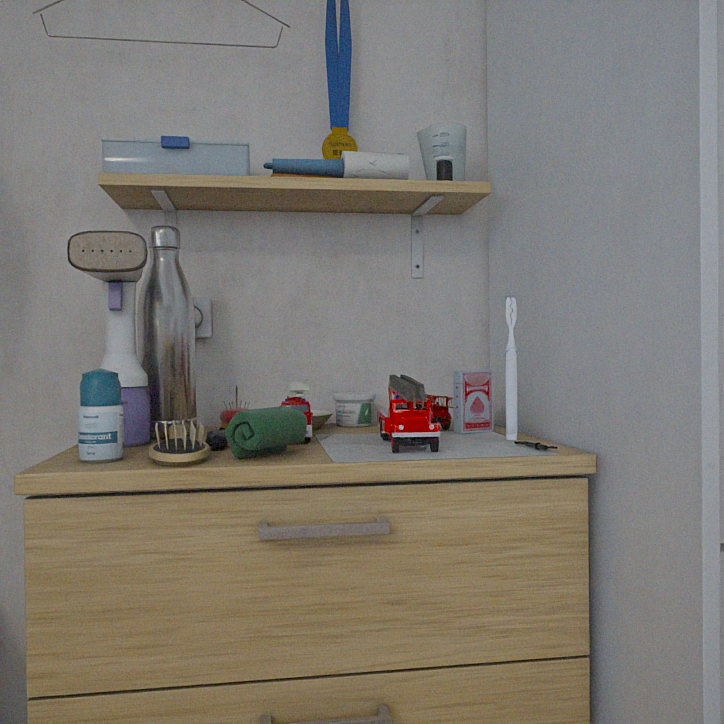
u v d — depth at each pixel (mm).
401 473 766
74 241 857
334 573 766
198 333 1136
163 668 742
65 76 1147
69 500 726
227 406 1189
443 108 1237
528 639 799
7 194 1136
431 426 803
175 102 1172
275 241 1198
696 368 648
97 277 895
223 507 749
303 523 761
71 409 1153
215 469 738
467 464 776
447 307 1242
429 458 779
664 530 704
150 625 739
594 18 835
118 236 865
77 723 730
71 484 717
